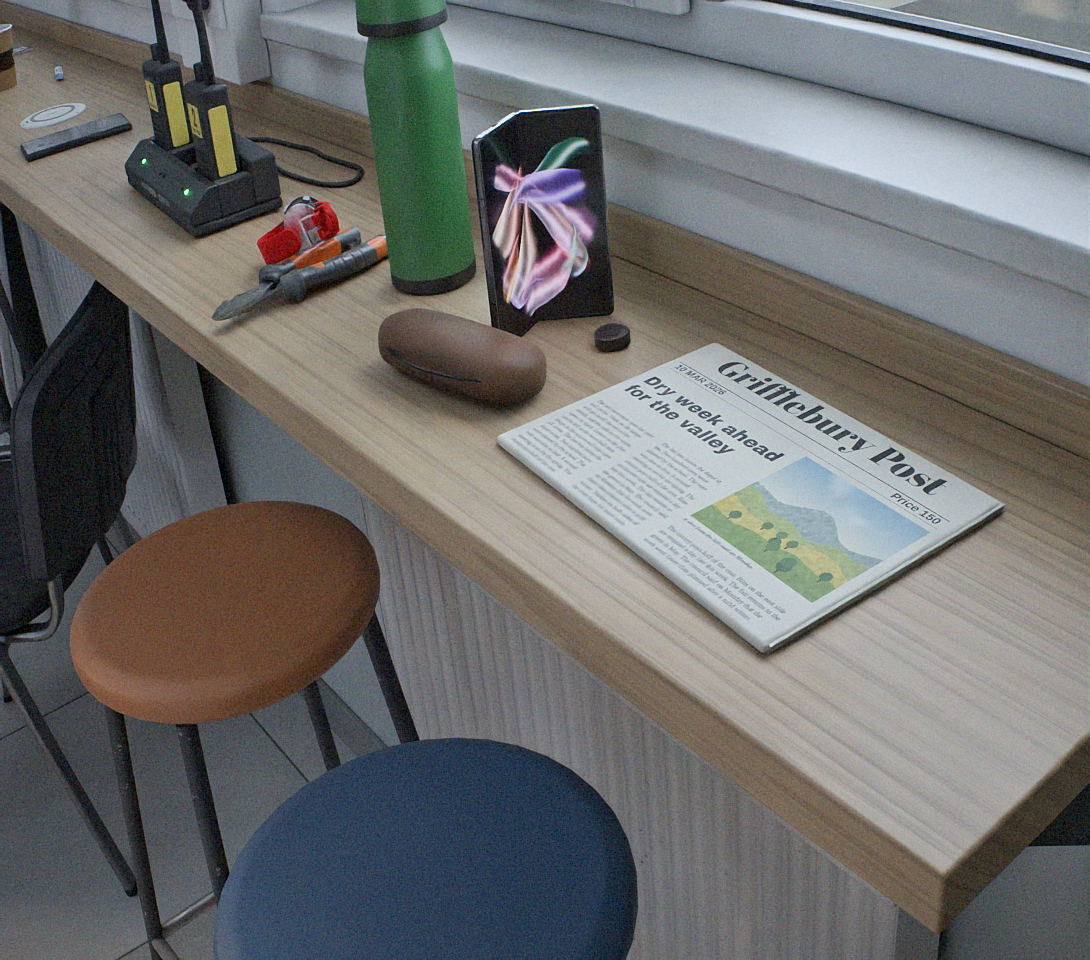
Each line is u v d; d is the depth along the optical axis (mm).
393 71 1053
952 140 957
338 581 1345
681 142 1044
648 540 793
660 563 774
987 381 881
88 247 1354
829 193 934
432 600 1557
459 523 842
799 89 1091
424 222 1111
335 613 1302
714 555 775
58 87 2014
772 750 647
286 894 999
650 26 1240
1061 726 638
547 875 996
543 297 1069
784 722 662
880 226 933
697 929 1311
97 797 2262
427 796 1077
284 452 2094
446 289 1142
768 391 932
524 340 966
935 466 832
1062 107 911
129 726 2419
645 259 1142
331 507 2006
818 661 699
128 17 2030
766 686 686
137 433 2438
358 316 1122
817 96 1071
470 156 1320
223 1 1587
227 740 2366
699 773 1203
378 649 1376
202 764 1258
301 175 1463
